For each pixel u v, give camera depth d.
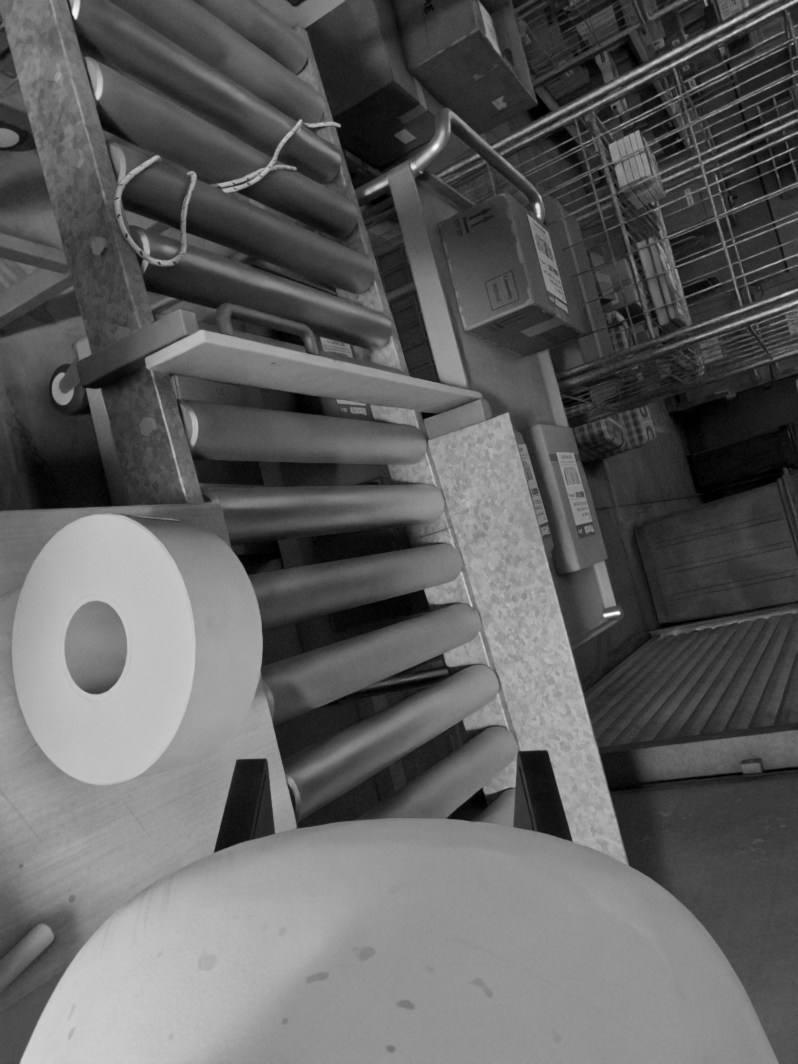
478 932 0.070
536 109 6.023
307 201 0.964
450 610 0.971
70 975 0.079
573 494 1.396
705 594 5.079
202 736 0.391
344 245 1.077
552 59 5.227
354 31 2.476
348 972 0.066
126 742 0.385
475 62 2.568
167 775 0.502
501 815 0.924
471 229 1.247
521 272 1.210
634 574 5.113
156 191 0.724
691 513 5.088
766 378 7.190
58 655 0.414
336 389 0.816
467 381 1.222
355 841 0.080
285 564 1.327
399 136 2.712
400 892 0.073
